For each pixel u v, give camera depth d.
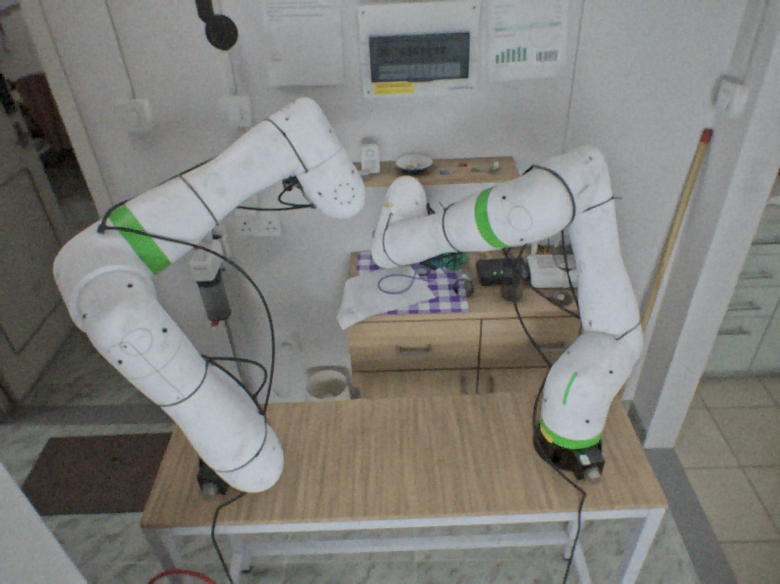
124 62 1.564
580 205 1.052
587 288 1.227
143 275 0.865
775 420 2.303
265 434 1.029
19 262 2.606
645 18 1.483
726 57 1.536
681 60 1.544
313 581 1.862
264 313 2.087
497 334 1.664
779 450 2.184
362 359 1.730
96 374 2.730
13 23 4.939
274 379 2.286
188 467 1.304
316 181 1.036
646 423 2.187
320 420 1.401
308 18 1.495
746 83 1.470
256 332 2.141
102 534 2.035
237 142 0.984
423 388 1.800
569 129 1.651
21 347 2.601
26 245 2.658
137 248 0.897
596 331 1.251
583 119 1.645
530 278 1.718
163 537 1.232
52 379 2.716
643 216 1.828
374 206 1.822
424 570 1.875
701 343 1.905
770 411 2.343
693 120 1.641
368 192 1.794
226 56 1.546
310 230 1.878
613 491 1.199
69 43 1.541
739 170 1.539
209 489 1.195
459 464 1.276
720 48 1.523
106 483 2.207
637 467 1.245
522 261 1.759
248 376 2.168
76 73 1.588
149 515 1.206
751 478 2.090
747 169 1.536
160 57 1.561
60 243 2.913
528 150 1.704
